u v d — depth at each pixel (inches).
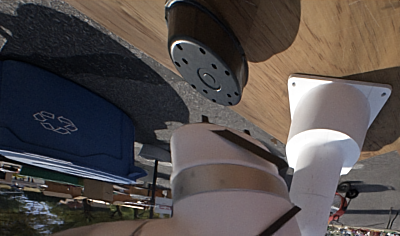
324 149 7.26
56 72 31.75
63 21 22.19
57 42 25.40
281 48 5.31
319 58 5.45
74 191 222.03
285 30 4.80
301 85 6.44
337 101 6.19
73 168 36.21
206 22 4.01
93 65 28.85
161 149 64.78
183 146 3.03
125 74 29.87
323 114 6.30
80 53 26.79
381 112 7.42
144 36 5.53
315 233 8.08
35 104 31.25
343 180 72.83
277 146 49.49
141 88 32.89
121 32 5.50
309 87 6.48
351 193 83.47
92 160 37.65
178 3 3.85
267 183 2.90
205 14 3.97
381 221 226.95
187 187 2.48
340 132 6.42
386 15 4.18
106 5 4.80
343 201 80.16
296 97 7.07
